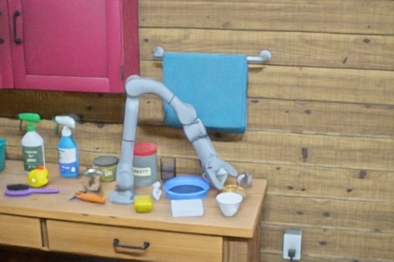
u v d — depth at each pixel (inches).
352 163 103.84
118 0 94.69
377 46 97.50
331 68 100.15
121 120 110.25
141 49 105.73
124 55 98.41
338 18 97.52
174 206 95.39
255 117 105.07
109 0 94.98
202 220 93.17
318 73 100.69
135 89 93.97
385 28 96.43
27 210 97.74
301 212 108.23
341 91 100.75
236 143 107.07
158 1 102.72
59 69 100.29
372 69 98.82
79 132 112.66
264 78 102.78
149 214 95.20
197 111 102.54
